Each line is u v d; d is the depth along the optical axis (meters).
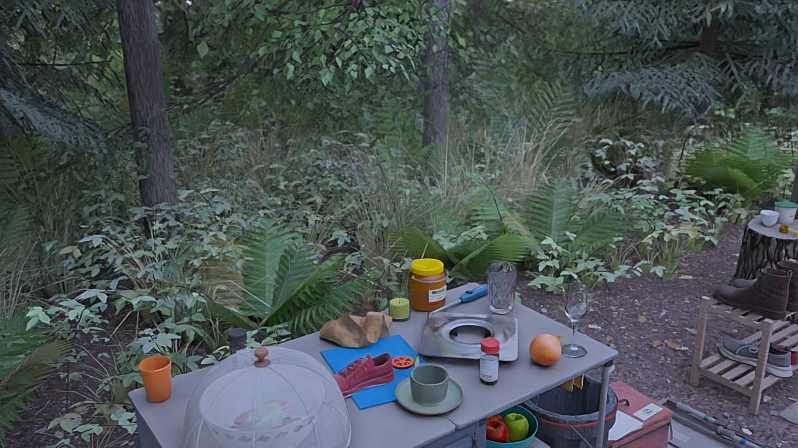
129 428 2.556
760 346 2.810
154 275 3.451
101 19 5.281
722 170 5.173
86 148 4.049
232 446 1.324
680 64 6.106
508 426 1.982
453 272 3.891
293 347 1.792
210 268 3.696
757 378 2.848
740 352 3.081
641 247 4.612
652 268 4.033
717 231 4.702
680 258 4.192
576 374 1.663
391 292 4.096
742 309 2.903
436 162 5.593
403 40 3.661
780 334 3.326
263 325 3.610
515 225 4.387
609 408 2.059
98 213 4.655
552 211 4.526
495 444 1.911
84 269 3.884
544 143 5.719
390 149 5.499
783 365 2.955
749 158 5.110
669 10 6.082
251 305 3.618
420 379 1.575
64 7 3.642
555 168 5.849
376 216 4.354
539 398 2.291
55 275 4.174
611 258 4.541
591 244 4.085
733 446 2.671
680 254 4.549
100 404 2.708
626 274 4.013
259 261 3.729
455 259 3.692
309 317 3.250
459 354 1.690
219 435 1.279
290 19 3.583
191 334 3.293
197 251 3.608
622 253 4.626
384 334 1.818
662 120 7.091
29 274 4.010
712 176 5.285
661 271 3.995
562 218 4.507
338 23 3.527
